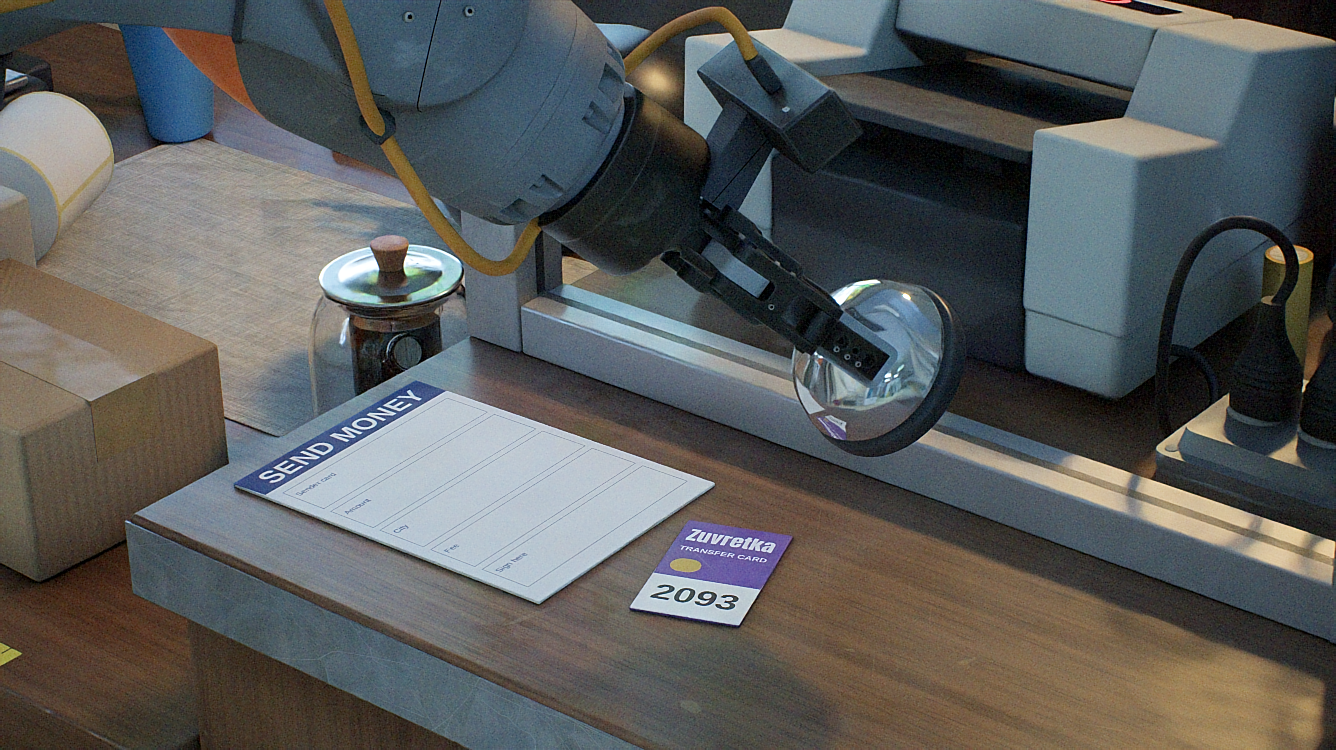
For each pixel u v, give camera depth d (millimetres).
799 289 1316
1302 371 1621
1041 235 1573
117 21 1182
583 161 1294
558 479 1533
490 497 1518
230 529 1500
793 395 1549
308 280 2108
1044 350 1597
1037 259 1579
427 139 1269
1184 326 1613
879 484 1526
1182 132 1601
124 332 1815
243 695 1563
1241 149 1608
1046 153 1554
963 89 1708
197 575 1494
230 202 2232
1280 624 1400
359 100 1204
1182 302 1604
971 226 1600
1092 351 1576
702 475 1538
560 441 1570
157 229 2191
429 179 1295
